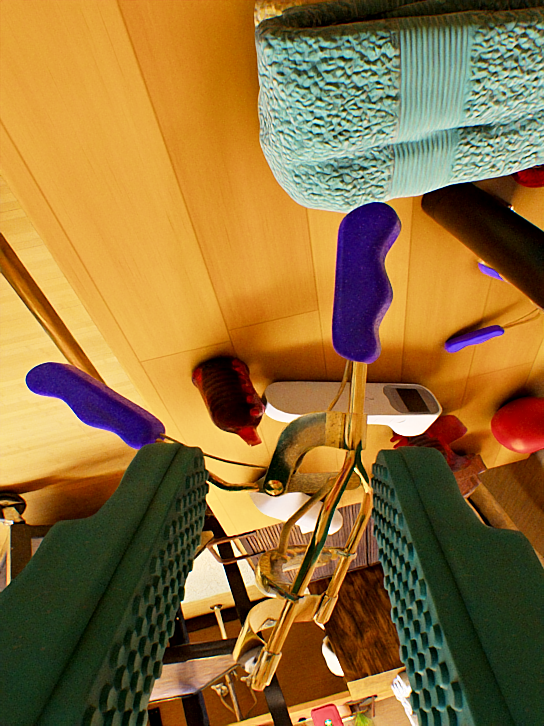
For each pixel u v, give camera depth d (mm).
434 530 81
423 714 69
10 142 225
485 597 66
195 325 333
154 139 238
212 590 3040
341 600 1413
